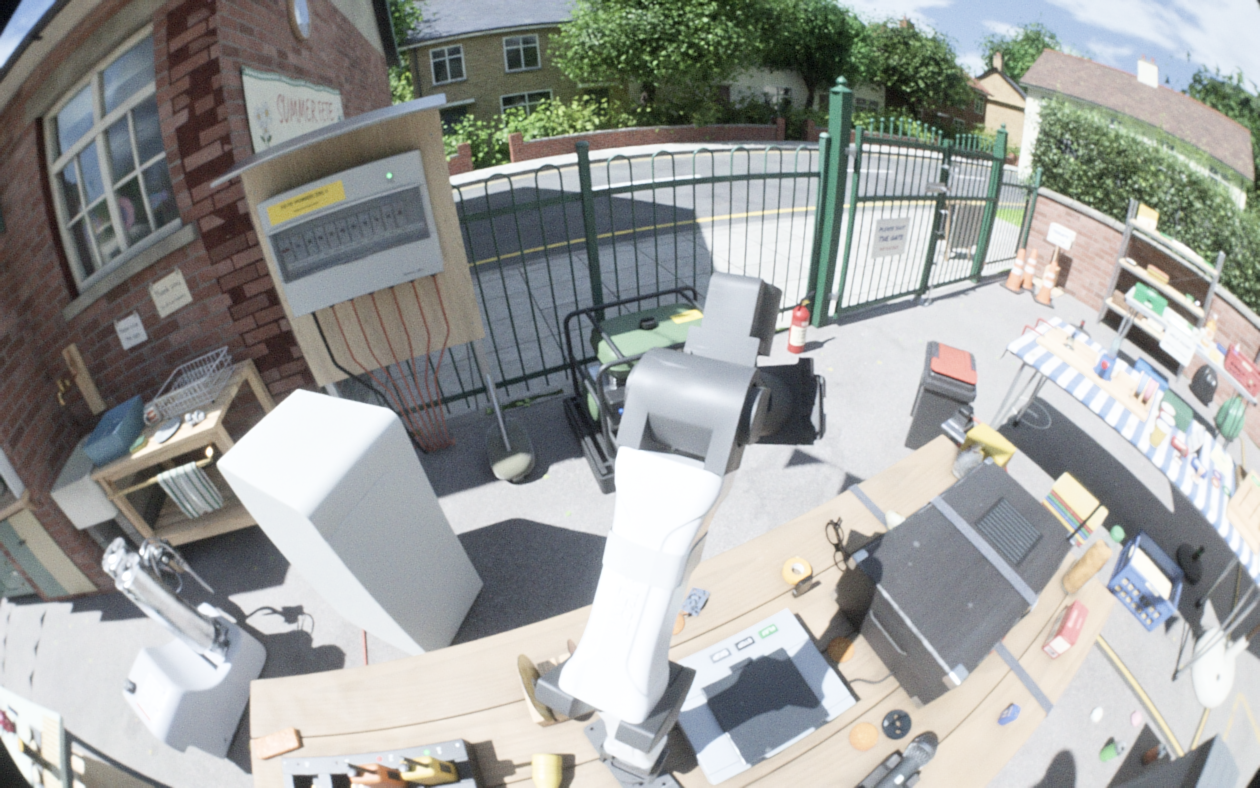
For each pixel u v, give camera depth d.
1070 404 2.105
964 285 3.629
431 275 1.553
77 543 0.878
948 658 0.465
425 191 1.319
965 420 1.115
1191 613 0.713
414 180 1.278
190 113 0.923
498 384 2.348
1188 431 0.871
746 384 0.239
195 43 0.751
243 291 1.458
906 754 0.433
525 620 1.436
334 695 0.564
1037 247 3.825
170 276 1.213
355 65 3.324
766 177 2.280
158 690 0.619
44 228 0.582
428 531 1.194
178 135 0.938
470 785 0.441
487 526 1.789
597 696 0.245
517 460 1.947
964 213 2.964
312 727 0.499
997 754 0.395
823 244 2.657
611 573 0.254
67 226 0.740
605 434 1.784
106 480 0.978
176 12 0.589
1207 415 1.675
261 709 0.495
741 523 1.747
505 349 2.967
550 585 1.557
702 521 0.243
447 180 1.439
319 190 1.143
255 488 0.815
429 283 1.624
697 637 0.697
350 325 1.563
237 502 1.498
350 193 1.201
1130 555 1.070
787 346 2.771
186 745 0.573
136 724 0.597
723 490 0.247
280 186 1.156
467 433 2.287
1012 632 0.575
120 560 0.691
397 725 0.542
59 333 0.865
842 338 2.869
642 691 0.239
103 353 1.112
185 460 1.638
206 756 0.690
